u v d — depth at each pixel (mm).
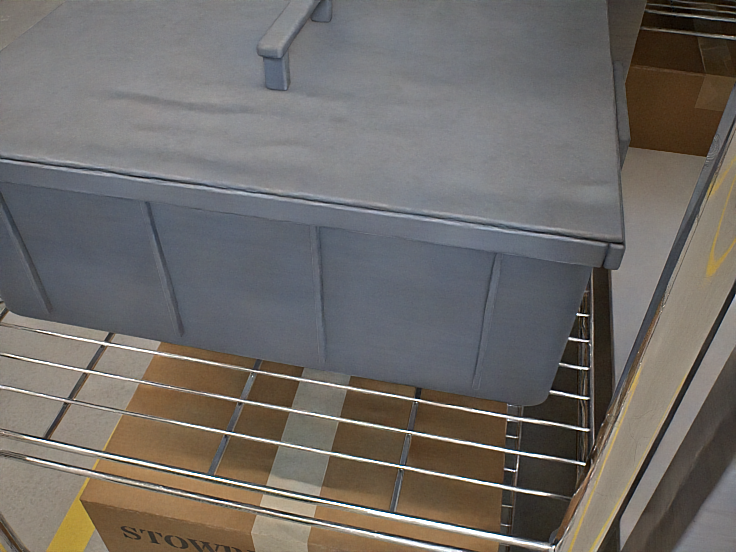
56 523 978
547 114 409
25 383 1156
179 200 371
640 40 1196
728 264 218
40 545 954
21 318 1262
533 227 336
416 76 441
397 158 375
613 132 395
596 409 1127
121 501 603
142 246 414
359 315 416
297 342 446
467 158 375
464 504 604
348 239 375
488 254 361
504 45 473
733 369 309
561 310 378
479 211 342
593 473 315
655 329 249
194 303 441
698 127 1173
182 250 409
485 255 362
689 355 248
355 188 355
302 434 654
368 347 435
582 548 353
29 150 379
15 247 434
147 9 514
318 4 488
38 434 1084
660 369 256
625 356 833
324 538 581
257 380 700
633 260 956
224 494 609
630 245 979
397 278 387
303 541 579
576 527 346
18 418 1105
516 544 383
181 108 411
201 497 429
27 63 453
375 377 454
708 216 212
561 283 364
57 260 441
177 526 603
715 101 1136
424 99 420
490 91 428
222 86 430
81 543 957
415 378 446
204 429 434
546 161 374
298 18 428
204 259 411
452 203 347
